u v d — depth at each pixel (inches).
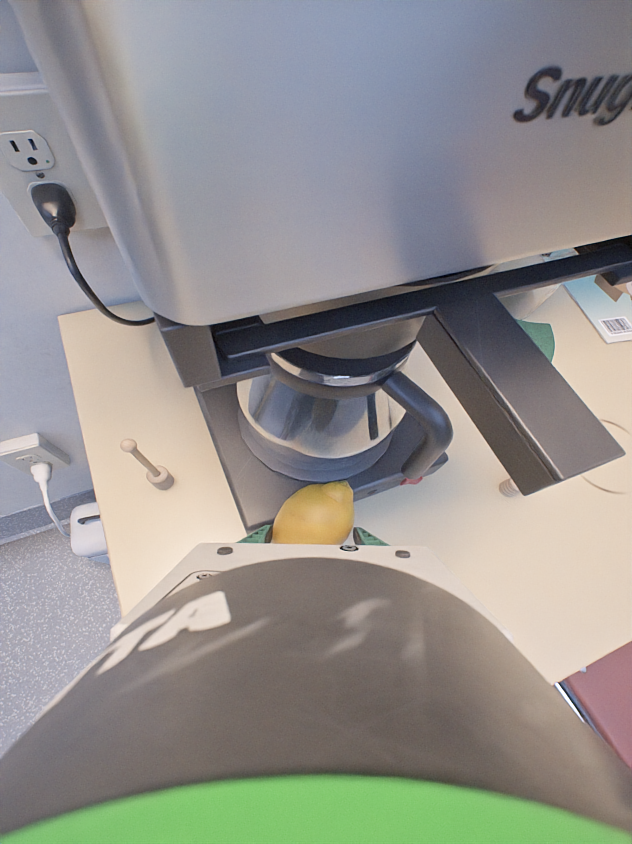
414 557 6.18
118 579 14.11
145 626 2.45
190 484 15.96
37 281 17.44
